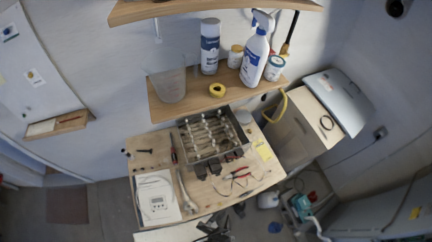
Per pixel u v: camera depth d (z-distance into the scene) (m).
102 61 0.454
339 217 0.780
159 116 0.448
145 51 0.497
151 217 0.546
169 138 0.851
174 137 0.857
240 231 1.046
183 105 0.479
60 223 0.818
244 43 0.628
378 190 0.659
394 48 0.542
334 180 1.210
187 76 0.570
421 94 0.379
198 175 0.618
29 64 0.307
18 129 0.438
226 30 0.551
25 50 0.272
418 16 0.297
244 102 1.004
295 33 0.685
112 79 0.522
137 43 0.464
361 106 0.769
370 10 0.636
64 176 1.216
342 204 0.958
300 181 1.348
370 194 0.733
